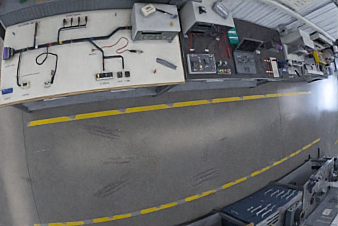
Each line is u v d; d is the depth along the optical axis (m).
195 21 1.615
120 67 1.626
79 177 2.227
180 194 2.675
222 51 2.022
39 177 2.029
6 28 1.250
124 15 1.671
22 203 1.882
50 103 1.996
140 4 1.522
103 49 1.584
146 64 1.709
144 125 2.581
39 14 1.322
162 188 2.592
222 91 3.063
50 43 1.374
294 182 3.223
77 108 2.293
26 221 1.865
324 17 1.886
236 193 3.020
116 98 2.284
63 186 2.138
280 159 3.493
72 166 2.209
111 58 1.603
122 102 2.504
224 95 3.071
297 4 1.678
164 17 1.589
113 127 2.438
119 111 2.481
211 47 1.974
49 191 2.059
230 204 2.964
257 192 3.066
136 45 1.690
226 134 3.023
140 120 2.568
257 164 3.232
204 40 1.951
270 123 3.434
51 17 1.420
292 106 3.785
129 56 1.661
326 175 2.873
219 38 2.027
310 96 4.204
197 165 2.802
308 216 2.511
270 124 3.432
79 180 2.223
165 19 1.591
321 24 2.135
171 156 2.675
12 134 1.930
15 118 1.963
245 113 3.204
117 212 2.350
